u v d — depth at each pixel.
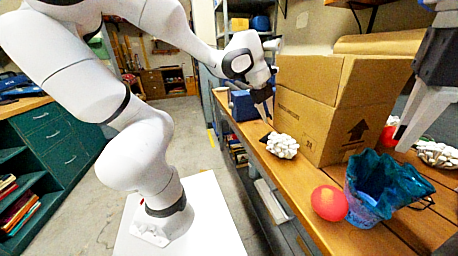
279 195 0.540
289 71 0.566
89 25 0.285
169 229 0.427
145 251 0.420
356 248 0.287
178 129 2.495
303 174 0.479
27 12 0.207
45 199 1.169
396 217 0.336
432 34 0.155
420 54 0.183
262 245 0.954
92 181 1.477
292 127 0.612
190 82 4.249
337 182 0.443
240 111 0.822
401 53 0.538
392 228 0.315
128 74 3.422
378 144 0.611
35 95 1.363
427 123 0.177
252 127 0.788
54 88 0.230
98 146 1.827
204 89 2.182
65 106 0.250
